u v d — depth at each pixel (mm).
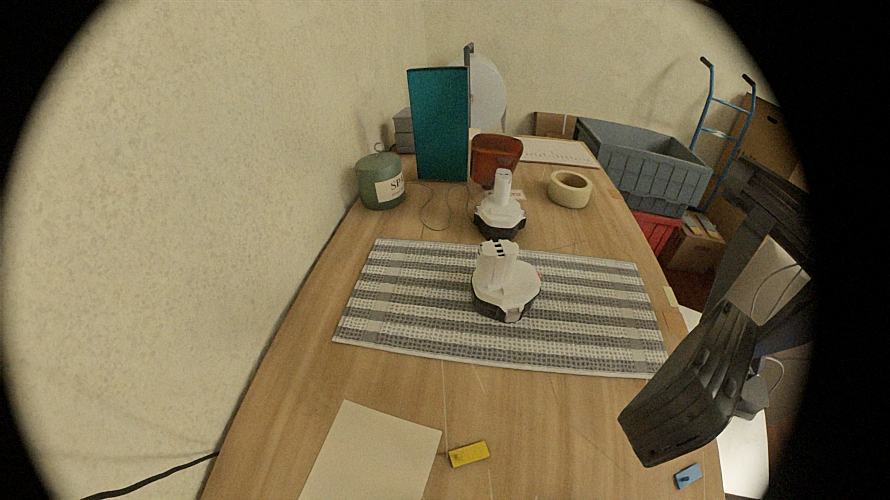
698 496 179
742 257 106
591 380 316
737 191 108
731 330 108
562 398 308
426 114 559
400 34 862
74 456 129
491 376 345
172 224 249
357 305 447
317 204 546
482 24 1107
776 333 86
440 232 552
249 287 388
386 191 592
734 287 775
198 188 276
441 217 586
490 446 286
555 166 708
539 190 625
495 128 1560
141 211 209
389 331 407
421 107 549
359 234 579
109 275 183
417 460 285
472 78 883
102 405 169
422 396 339
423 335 396
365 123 709
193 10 185
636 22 816
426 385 348
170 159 230
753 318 670
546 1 917
